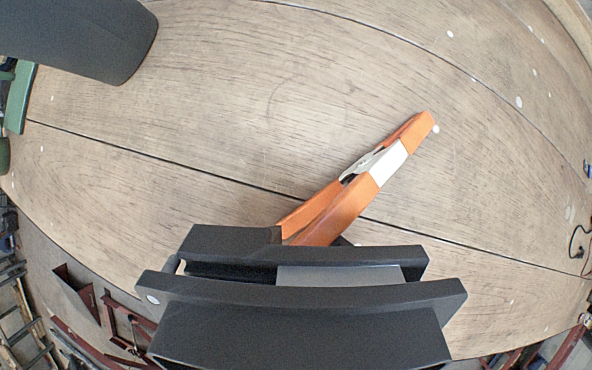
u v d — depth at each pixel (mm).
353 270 67
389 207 178
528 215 174
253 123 171
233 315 54
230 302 54
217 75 165
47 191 187
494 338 202
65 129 175
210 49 162
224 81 166
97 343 1343
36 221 196
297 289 58
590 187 161
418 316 52
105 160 178
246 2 154
